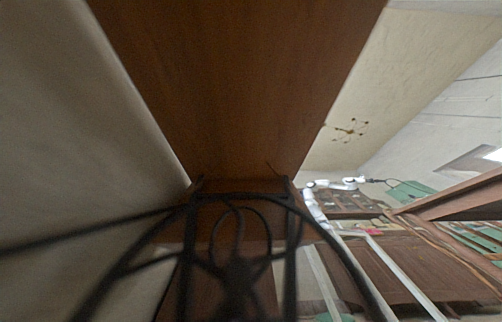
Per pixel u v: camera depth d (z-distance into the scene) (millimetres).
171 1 155
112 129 204
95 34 179
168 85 224
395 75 2068
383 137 3053
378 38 1727
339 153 3434
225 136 311
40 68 132
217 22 169
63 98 149
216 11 162
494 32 1714
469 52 1869
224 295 104
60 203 148
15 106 118
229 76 216
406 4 1470
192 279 180
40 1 132
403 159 2838
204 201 217
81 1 164
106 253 198
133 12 161
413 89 2240
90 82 174
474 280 1214
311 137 321
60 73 146
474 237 1745
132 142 240
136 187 250
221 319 92
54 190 143
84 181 170
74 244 161
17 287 121
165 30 173
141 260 265
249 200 359
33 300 130
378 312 105
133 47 185
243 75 216
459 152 2093
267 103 253
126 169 229
